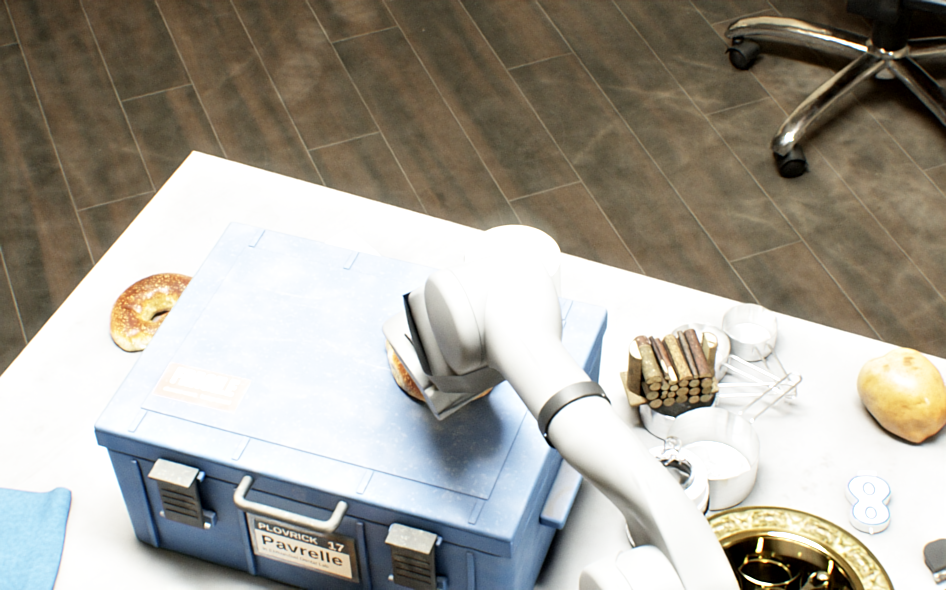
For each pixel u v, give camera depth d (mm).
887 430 1589
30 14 3578
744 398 1622
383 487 1345
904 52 3178
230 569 1491
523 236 1643
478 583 1365
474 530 1316
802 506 1527
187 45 3486
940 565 1463
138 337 1674
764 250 3007
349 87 3373
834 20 3500
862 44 3210
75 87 3392
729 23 3500
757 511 1440
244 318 1483
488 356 1029
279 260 1535
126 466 1425
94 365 1672
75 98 3367
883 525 1498
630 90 3346
